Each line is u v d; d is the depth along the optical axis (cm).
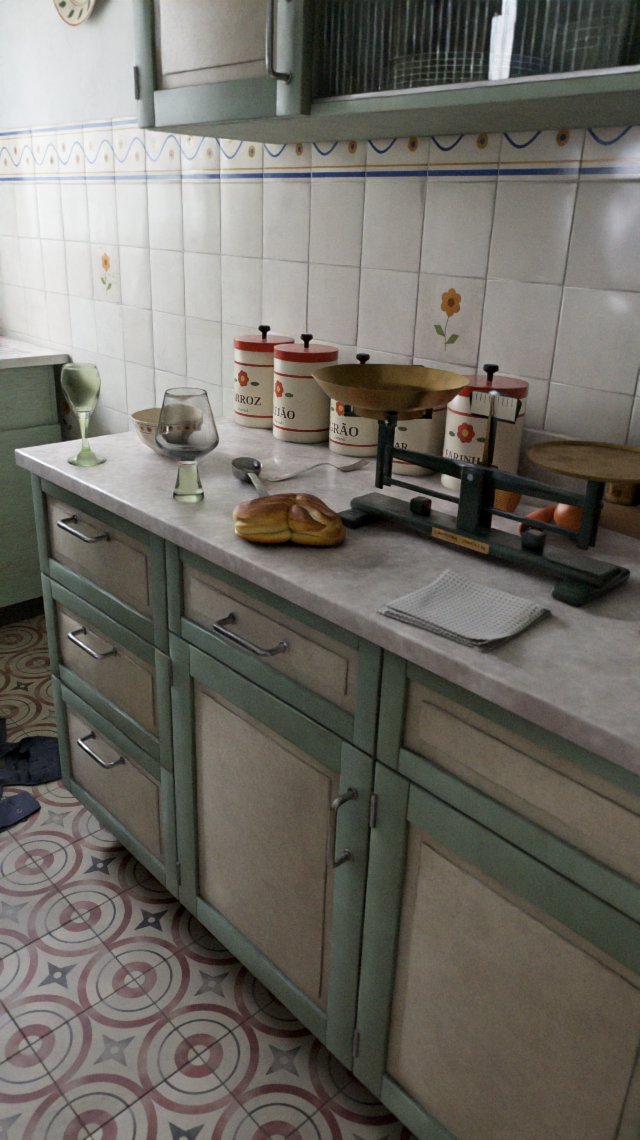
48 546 159.4
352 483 140.3
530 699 79.4
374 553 111.2
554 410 139.7
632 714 76.5
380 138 150.3
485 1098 103.5
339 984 121.0
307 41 118.1
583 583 99.9
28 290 266.8
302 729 112.3
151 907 169.0
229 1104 132.1
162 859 157.1
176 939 161.7
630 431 130.8
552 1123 95.7
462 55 109.7
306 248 172.5
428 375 123.1
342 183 161.3
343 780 108.3
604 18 94.5
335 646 104.1
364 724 102.4
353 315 167.5
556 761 83.1
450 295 149.3
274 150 172.4
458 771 93.5
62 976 153.1
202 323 204.5
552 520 126.1
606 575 99.4
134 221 214.9
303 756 115.0
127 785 159.7
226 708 126.8
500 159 135.8
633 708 77.4
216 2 128.6
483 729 89.2
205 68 134.2
